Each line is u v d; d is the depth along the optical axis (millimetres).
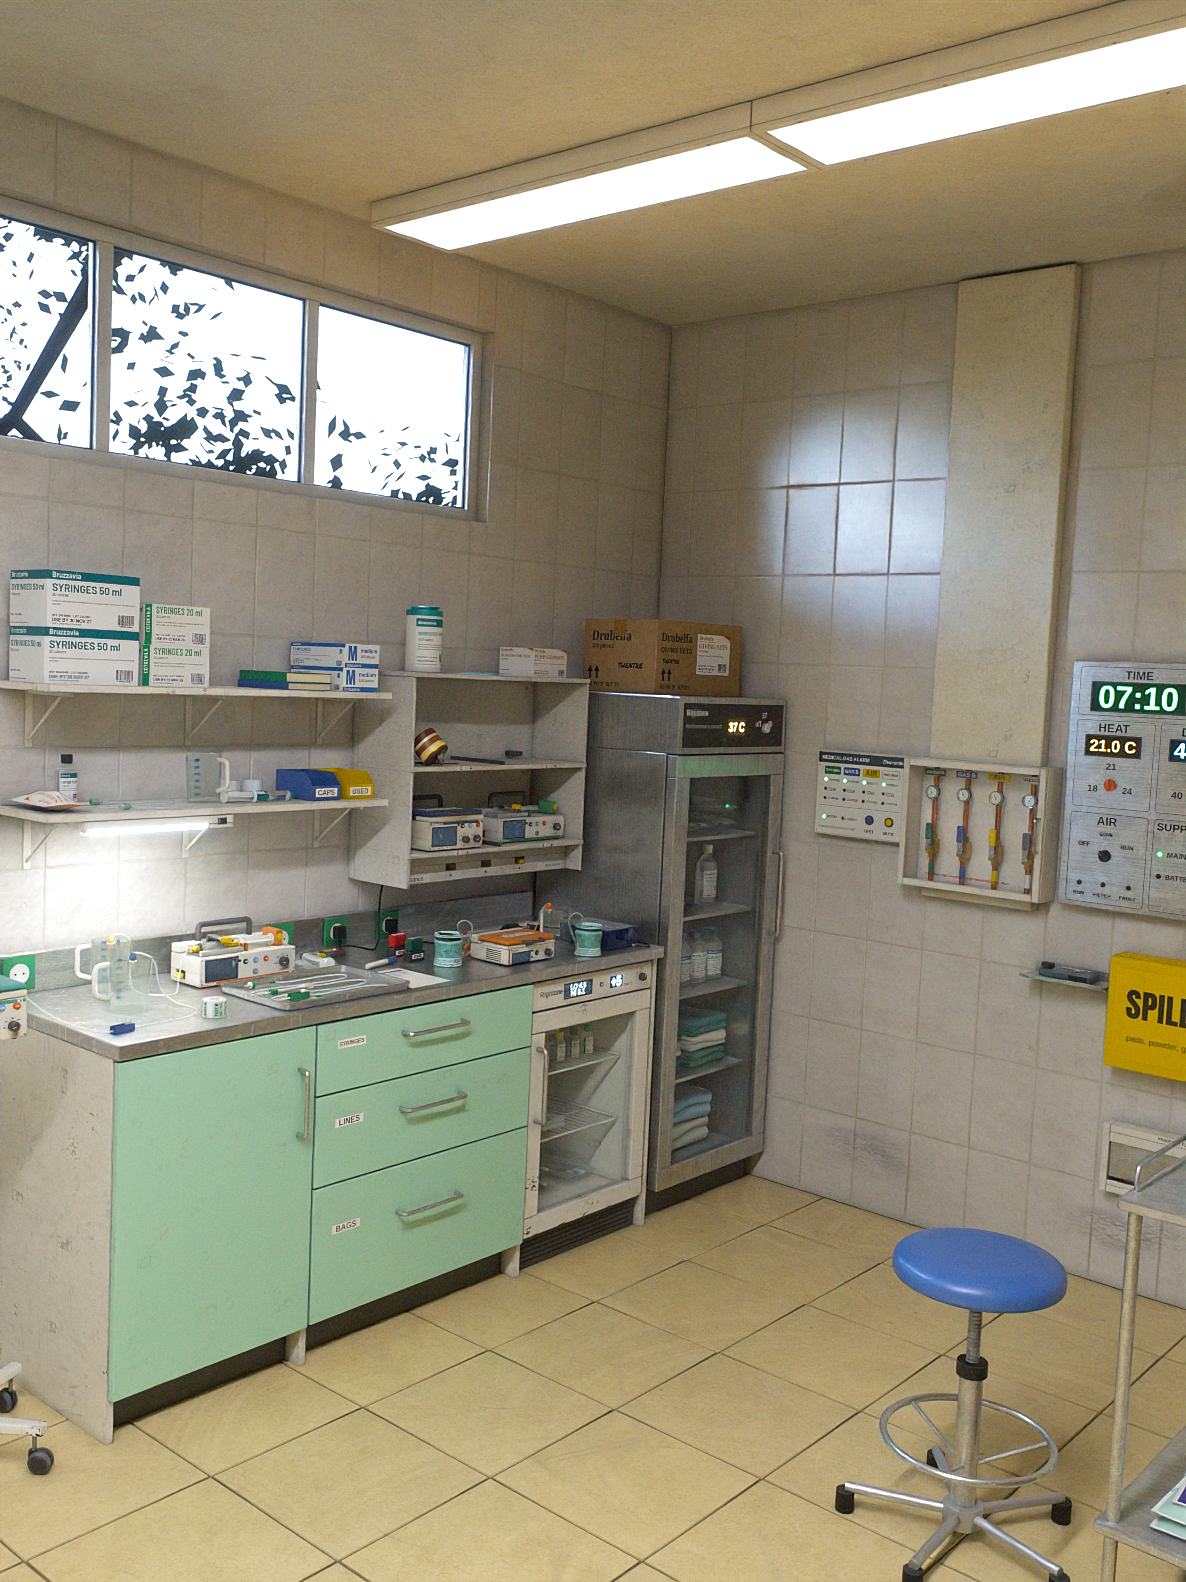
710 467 5178
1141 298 4172
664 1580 2816
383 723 4213
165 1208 3247
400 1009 3742
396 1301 3916
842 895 4876
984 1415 3513
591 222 4097
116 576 3448
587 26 2858
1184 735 4070
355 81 3178
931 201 3794
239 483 3998
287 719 4124
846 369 4808
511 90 3190
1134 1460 3337
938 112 3041
